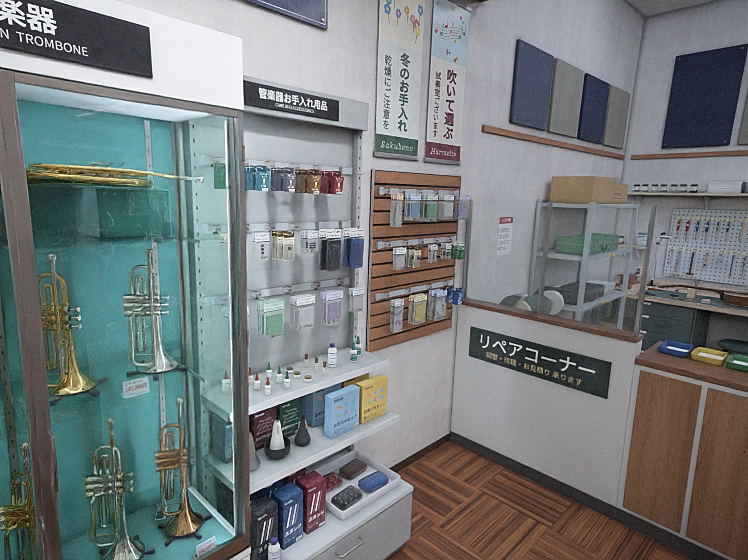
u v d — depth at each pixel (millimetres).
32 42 1055
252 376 2051
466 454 3362
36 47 1061
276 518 1903
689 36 4794
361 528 2142
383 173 2587
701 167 4827
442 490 2949
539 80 3631
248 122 1967
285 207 2159
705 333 4845
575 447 2867
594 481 2810
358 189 2413
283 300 2230
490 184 3421
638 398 2581
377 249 2644
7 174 1061
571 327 2792
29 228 1102
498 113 3352
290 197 2171
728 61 4582
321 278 2377
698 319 4478
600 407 2735
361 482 2347
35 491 1195
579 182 3800
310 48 2157
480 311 3229
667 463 2521
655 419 2535
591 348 2732
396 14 2493
